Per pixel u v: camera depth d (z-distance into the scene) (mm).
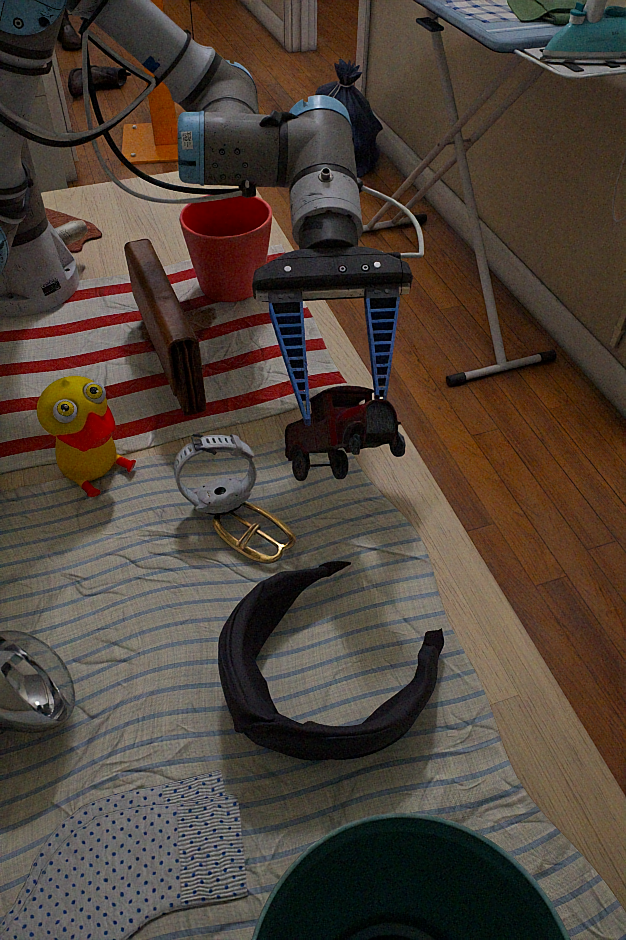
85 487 671
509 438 1932
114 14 649
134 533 651
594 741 1388
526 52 1458
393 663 569
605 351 2012
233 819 486
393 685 557
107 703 545
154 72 698
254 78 3602
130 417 750
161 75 697
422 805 498
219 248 812
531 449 1906
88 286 905
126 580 618
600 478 1840
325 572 593
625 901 458
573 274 2076
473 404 2019
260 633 563
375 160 2927
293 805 497
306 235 628
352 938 440
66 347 825
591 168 1894
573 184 1978
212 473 698
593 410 2008
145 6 658
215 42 3957
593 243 1961
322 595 610
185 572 624
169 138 3043
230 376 794
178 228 1001
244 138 644
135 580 618
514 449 1905
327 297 628
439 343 2197
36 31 554
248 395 774
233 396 772
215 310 874
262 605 563
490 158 2332
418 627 589
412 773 512
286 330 608
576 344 2115
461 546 646
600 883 463
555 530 1729
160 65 687
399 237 2599
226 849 473
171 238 984
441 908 429
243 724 486
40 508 668
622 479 1839
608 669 1489
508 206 2303
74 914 446
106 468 682
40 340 833
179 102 717
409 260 2500
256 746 524
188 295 894
